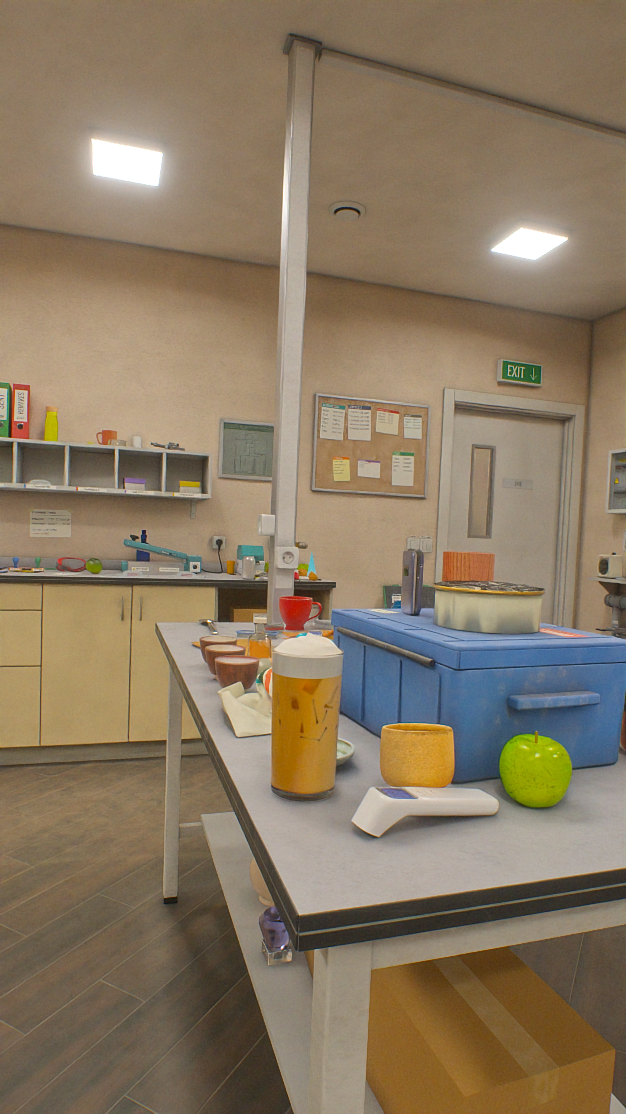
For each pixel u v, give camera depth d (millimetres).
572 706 810
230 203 3116
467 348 4257
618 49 2021
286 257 2068
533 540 4586
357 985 544
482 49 2055
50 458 3541
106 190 3031
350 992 542
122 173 2814
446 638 798
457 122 2432
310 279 3919
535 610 864
